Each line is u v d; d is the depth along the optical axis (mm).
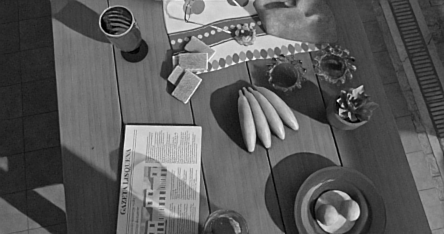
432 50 1650
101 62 800
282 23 817
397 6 1711
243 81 791
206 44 813
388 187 731
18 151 1505
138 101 777
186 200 712
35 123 1539
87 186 726
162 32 822
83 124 761
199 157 735
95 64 798
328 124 767
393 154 750
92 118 765
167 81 790
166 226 698
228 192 726
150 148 739
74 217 709
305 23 820
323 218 678
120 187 726
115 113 768
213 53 796
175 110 772
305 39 817
